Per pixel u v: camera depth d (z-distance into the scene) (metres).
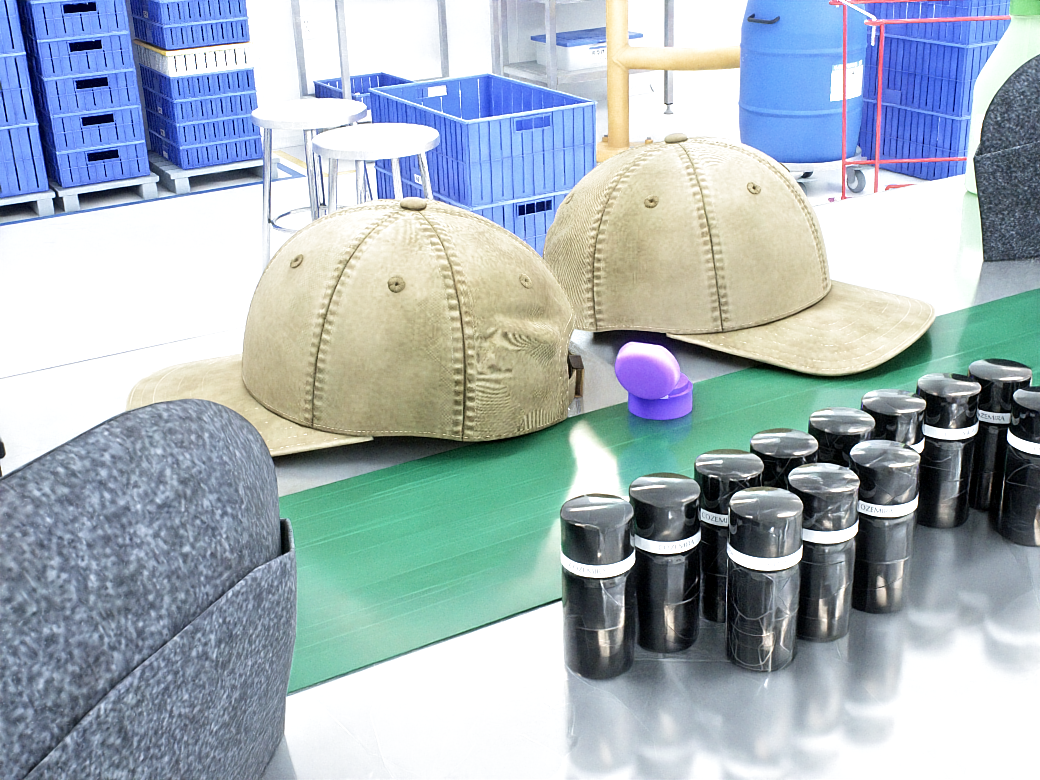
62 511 0.372
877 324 0.847
